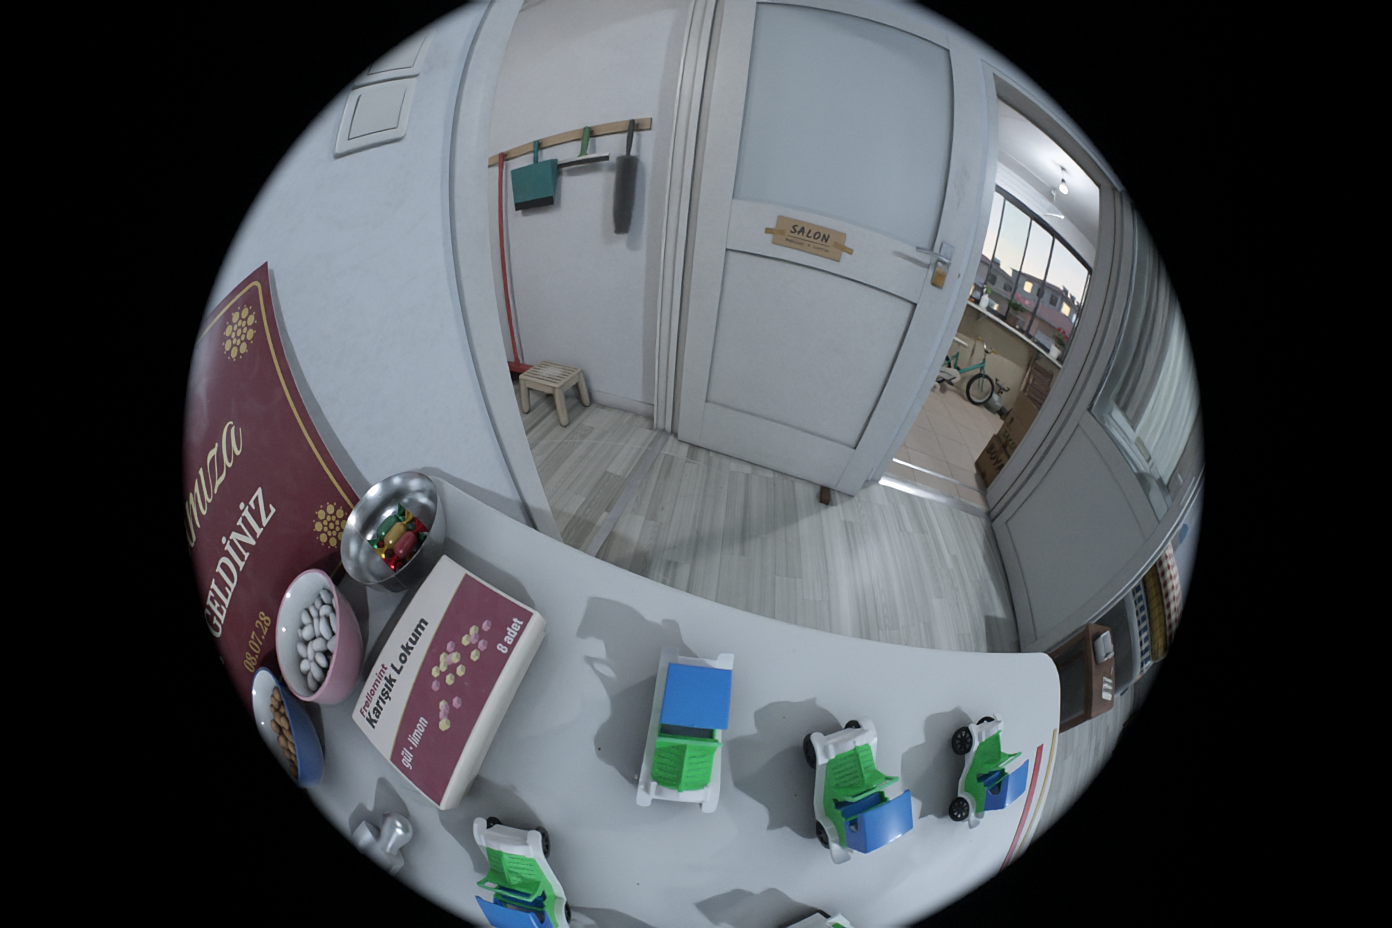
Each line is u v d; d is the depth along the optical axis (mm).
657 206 928
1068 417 736
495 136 739
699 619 191
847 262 767
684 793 89
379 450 224
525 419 1499
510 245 1161
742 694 156
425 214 170
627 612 190
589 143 775
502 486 450
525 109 641
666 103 620
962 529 1204
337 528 147
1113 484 403
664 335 1201
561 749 118
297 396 99
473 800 74
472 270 257
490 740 108
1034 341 1841
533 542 218
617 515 1137
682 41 383
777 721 143
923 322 775
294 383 94
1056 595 607
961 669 153
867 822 58
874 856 55
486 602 146
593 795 100
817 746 111
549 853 59
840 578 1015
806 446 1243
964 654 162
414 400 257
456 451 341
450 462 334
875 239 684
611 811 94
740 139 615
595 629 178
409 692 93
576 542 1037
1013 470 1173
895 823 52
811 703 150
